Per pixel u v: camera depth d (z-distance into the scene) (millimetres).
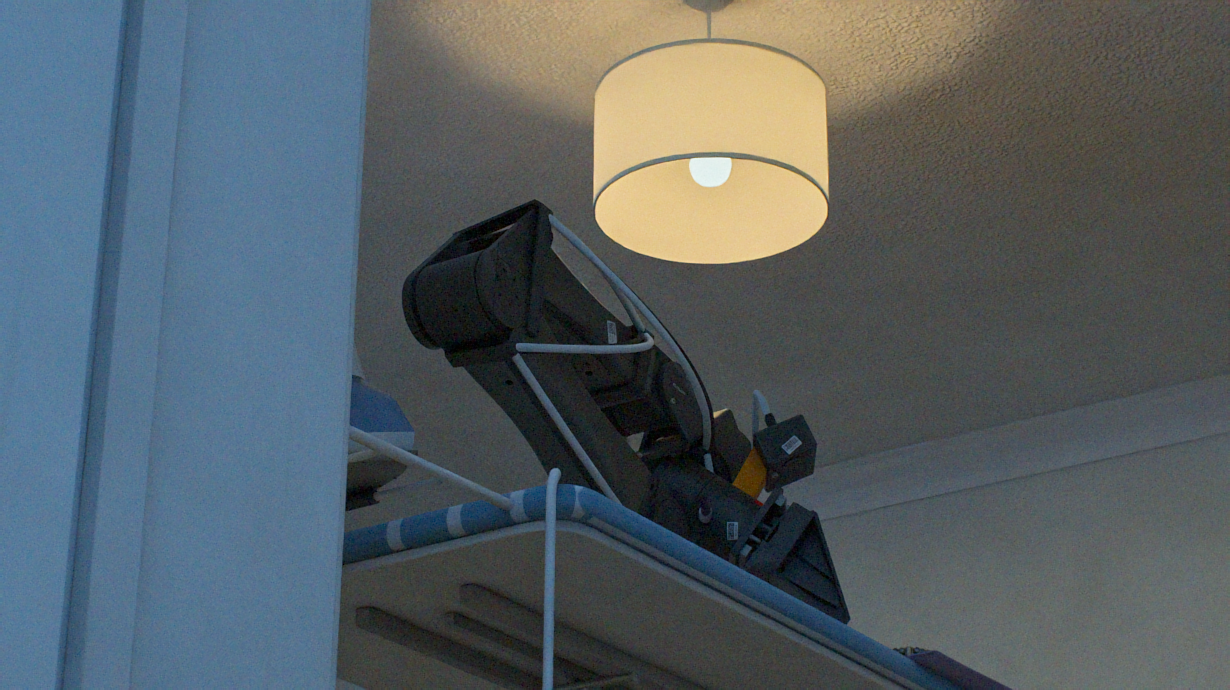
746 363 5211
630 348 2040
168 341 1249
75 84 1159
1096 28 4028
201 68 1318
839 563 5708
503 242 2000
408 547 1720
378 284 4889
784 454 2192
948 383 5295
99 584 1154
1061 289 4885
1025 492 5505
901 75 4164
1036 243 4710
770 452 2193
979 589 5486
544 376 2021
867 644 1939
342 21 1431
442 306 1983
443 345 2007
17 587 1060
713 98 3648
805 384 5305
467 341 2008
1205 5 3964
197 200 1291
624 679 1900
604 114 3753
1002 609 5438
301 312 1341
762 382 5298
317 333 1348
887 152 4400
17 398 1084
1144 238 4688
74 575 1158
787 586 2137
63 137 1145
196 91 1310
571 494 1660
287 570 1284
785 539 2146
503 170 4470
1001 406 5402
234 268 1303
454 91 4223
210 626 1227
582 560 1715
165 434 1232
